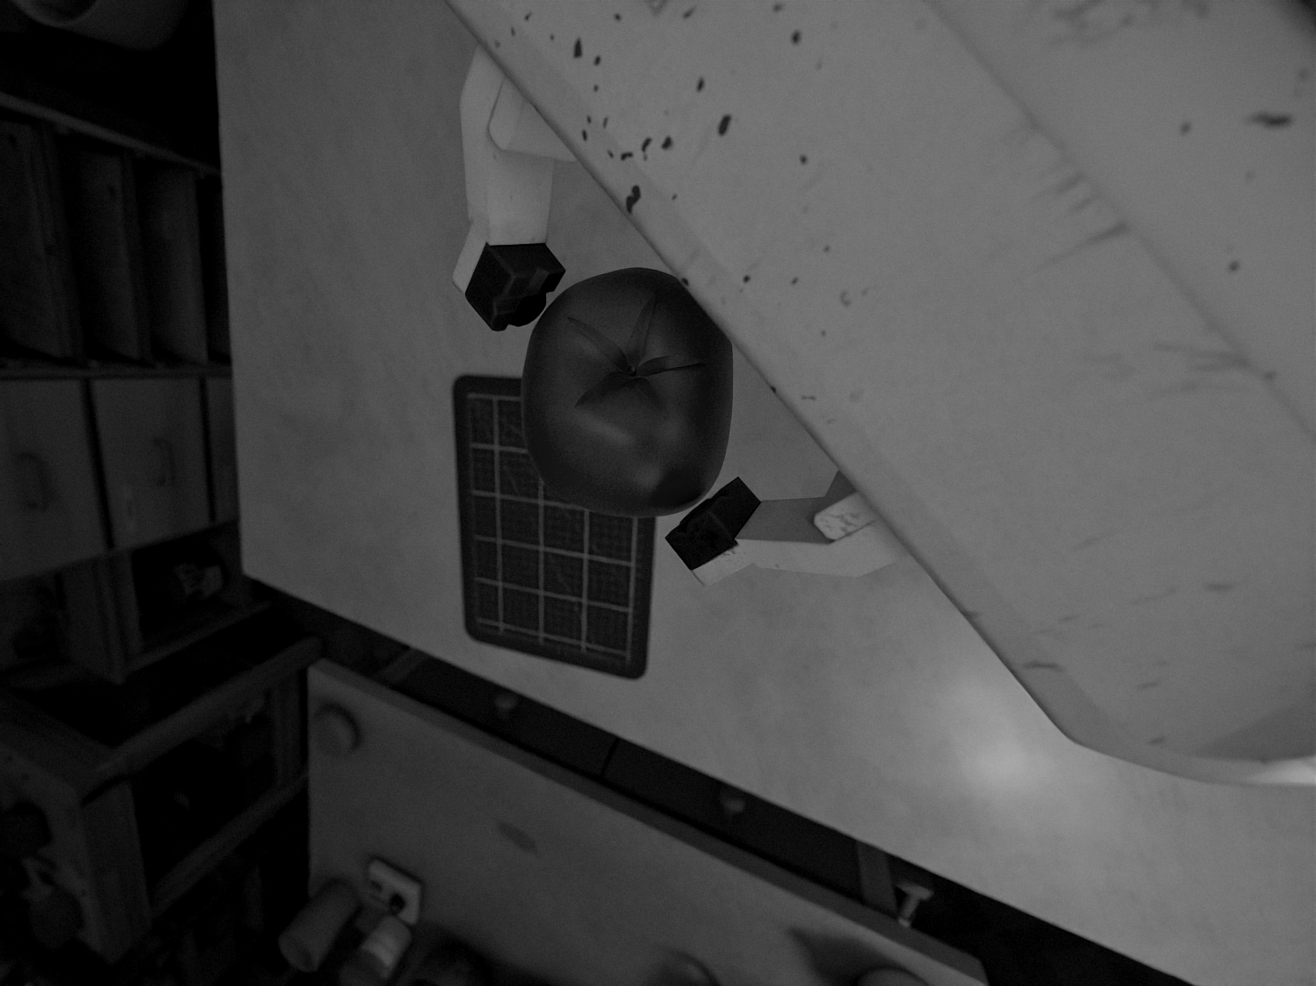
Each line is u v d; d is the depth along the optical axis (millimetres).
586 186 395
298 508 586
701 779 668
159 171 1181
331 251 484
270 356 542
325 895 770
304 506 582
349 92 438
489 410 469
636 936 616
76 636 1523
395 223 455
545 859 633
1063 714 69
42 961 1573
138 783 1948
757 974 570
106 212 1089
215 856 1751
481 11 72
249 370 556
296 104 457
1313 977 371
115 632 1492
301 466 567
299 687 1935
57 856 1404
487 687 748
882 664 414
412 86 419
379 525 552
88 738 1392
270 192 490
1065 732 71
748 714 465
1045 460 57
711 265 69
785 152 59
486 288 106
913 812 438
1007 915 1363
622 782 638
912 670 408
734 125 60
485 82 84
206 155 1580
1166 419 51
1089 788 387
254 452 586
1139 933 402
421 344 478
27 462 991
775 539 93
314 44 437
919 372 61
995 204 51
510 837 643
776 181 60
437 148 426
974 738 406
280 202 489
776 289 65
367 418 521
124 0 909
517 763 611
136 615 1555
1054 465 57
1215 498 51
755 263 65
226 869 2029
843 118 54
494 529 501
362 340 499
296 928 725
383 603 580
